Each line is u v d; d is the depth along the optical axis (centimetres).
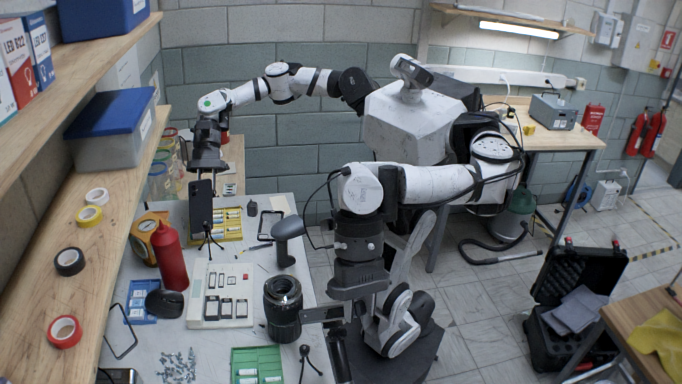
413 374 172.0
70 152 88.2
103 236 68.5
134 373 79.0
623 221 311.1
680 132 373.1
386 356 171.2
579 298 201.5
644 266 261.3
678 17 246.5
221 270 117.2
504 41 234.5
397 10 211.9
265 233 134.7
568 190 313.7
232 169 196.7
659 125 286.9
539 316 201.4
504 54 239.7
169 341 95.7
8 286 54.6
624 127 298.3
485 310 227.1
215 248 127.0
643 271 256.5
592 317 184.0
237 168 199.1
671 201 347.1
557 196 324.0
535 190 313.4
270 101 227.0
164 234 100.1
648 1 234.0
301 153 250.1
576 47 246.0
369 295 77.0
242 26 199.6
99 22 74.8
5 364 43.3
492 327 216.3
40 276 57.8
